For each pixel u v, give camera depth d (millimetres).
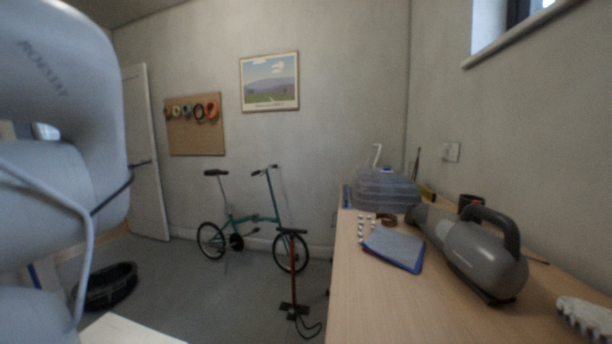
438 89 991
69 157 130
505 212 534
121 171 161
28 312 106
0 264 97
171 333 1105
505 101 536
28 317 106
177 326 1157
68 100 119
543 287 302
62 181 121
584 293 277
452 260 366
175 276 1630
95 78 130
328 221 1859
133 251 1978
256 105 1788
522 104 472
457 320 266
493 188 590
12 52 89
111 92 143
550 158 392
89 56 123
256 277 1663
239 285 1560
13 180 98
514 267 258
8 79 91
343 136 1682
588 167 312
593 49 302
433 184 1049
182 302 1353
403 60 1466
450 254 368
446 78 903
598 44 295
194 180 2132
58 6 110
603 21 289
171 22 1842
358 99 1598
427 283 350
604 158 288
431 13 1039
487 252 288
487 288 280
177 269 1728
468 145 734
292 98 1702
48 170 115
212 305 1346
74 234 132
